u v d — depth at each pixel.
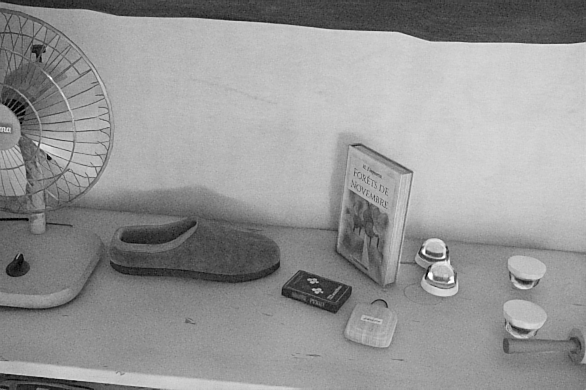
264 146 1.209
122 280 1.056
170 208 1.268
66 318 0.956
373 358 0.929
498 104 1.159
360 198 1.107
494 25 0.479
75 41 1.148
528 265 1.110
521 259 1.127
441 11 0.473
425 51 1.128
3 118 0.874
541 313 0.982
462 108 1.164
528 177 1.210
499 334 1.003
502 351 0.965
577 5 0.471
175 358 0.896
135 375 0.865
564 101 1.151
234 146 1.212
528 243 1.264
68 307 0.980
